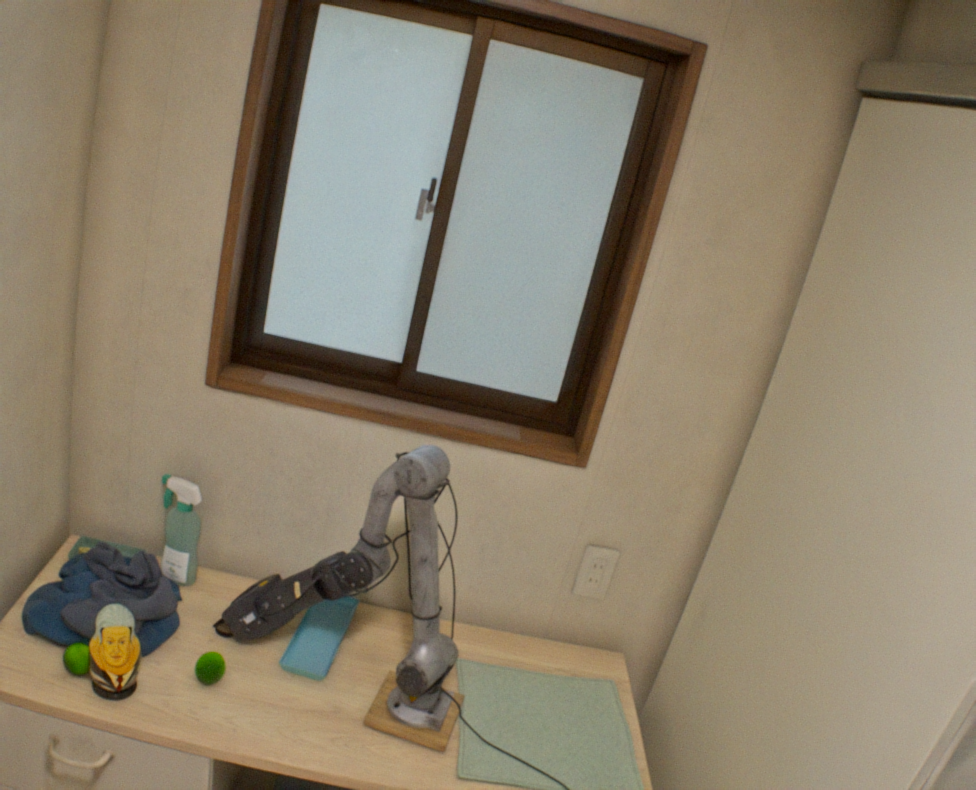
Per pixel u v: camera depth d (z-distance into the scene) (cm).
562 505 169.1
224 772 149.4
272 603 150.8
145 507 170.3
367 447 164.8
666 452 164.7
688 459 165.2
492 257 159.1
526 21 142.2
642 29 134.8
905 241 115.4
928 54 123.8
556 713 157.8
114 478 167.9
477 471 166.5
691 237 149.1
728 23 135.1
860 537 112.6
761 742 126.4
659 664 183.8
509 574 175.2
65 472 165.0
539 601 177.6
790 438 142.5
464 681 160.4
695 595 170.7
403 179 156.5
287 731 137.9
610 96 147.9
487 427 165.7
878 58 136.3
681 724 160.9
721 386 159.5
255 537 172.5
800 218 147.4
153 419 163.0
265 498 169.1
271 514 170.5
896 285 116.1
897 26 134.1
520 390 168.9
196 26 135.8
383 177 156.4
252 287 163.1
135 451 165.6
